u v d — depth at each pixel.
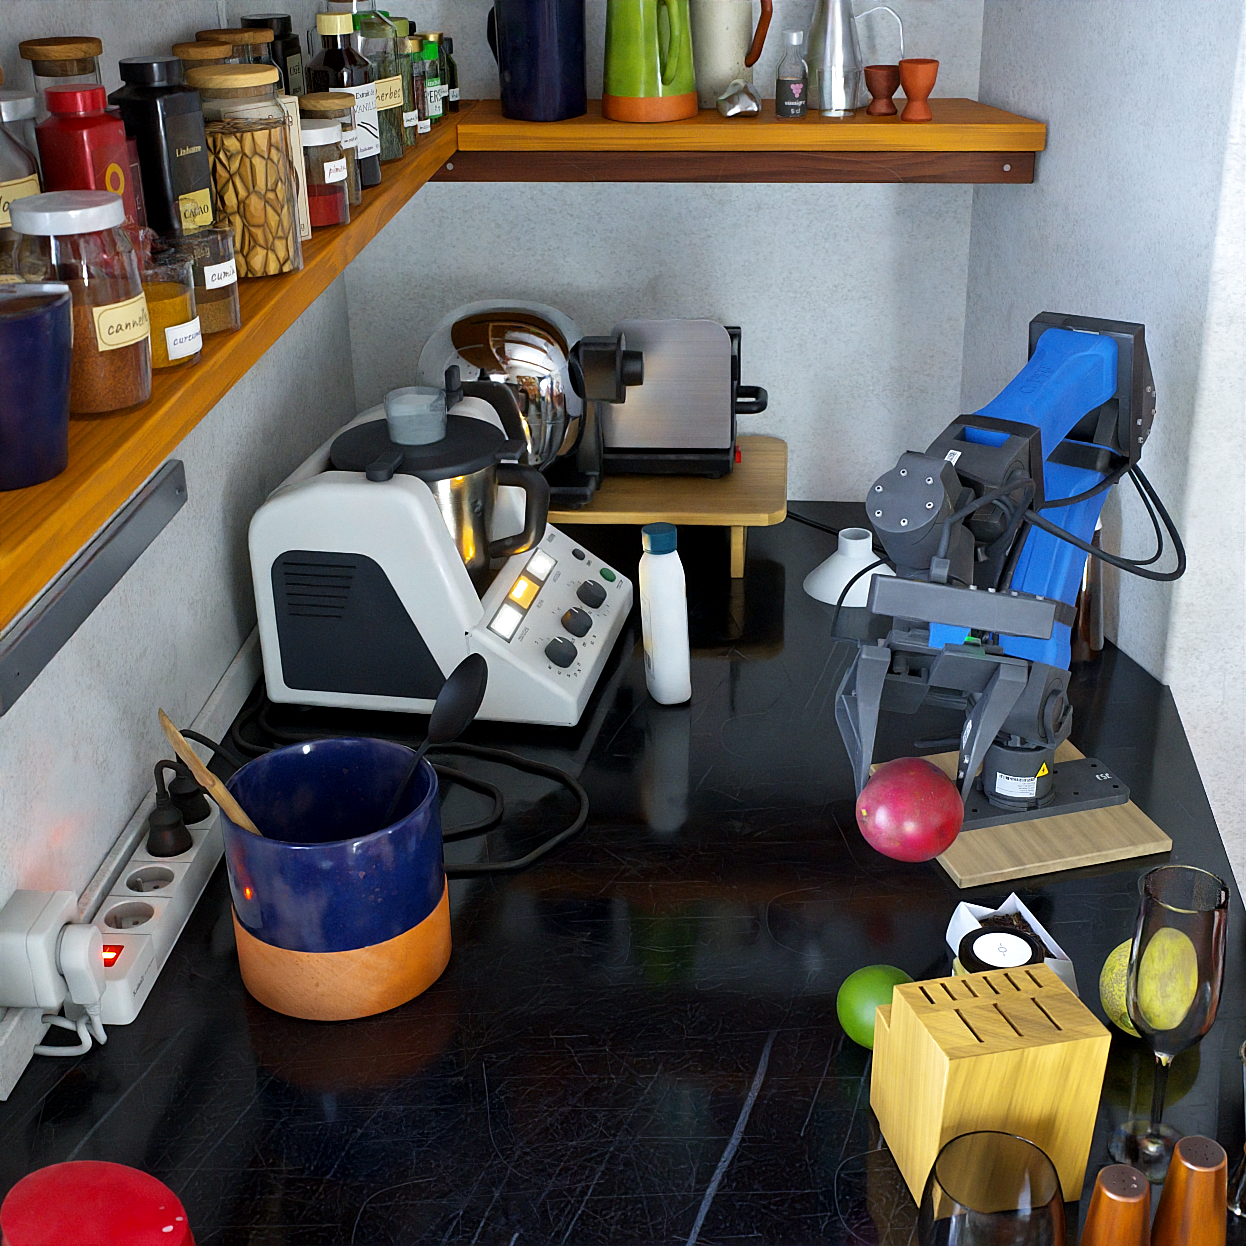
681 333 2.058
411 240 2.237
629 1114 1.234
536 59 1.947
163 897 1.422
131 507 1.504
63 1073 1.287
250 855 1.289
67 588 1.354
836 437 2.278
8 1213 1.001
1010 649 1.503
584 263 2.222
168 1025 1.336
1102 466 1.485
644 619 1.780
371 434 1.804
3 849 1.280
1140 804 1.599
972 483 1.301
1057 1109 1.096
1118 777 1.644
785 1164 1.185
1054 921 1.435
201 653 1.719
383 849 1.288
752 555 2.150
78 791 1.417
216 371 1.144
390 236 2.238
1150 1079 1.256
